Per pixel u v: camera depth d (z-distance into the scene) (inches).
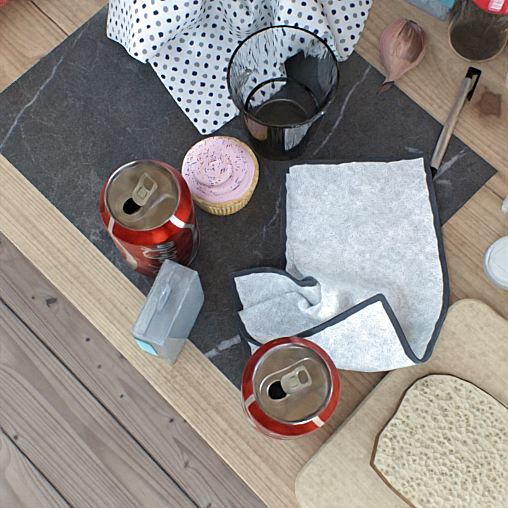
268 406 21.88
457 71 29.32
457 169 28.22
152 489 55.08
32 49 29.71
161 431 56.12
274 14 27.54
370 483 24.73
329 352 25.45
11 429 56.27
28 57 29.62
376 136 28.60
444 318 26.00
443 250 27.30
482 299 27.00
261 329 26.34
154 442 55.92
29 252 27.58
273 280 26.48
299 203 27.37
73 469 55.49
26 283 59.13
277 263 27.34
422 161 27.95
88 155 28.49
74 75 29.35
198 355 26.56
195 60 29.23
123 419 56.37
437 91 29.12
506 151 28.45
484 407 24.83
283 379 21.96
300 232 27.30
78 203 27.99
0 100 29.09
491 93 29.07
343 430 25.16
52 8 30.16
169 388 26.27
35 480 55.33
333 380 22.22
